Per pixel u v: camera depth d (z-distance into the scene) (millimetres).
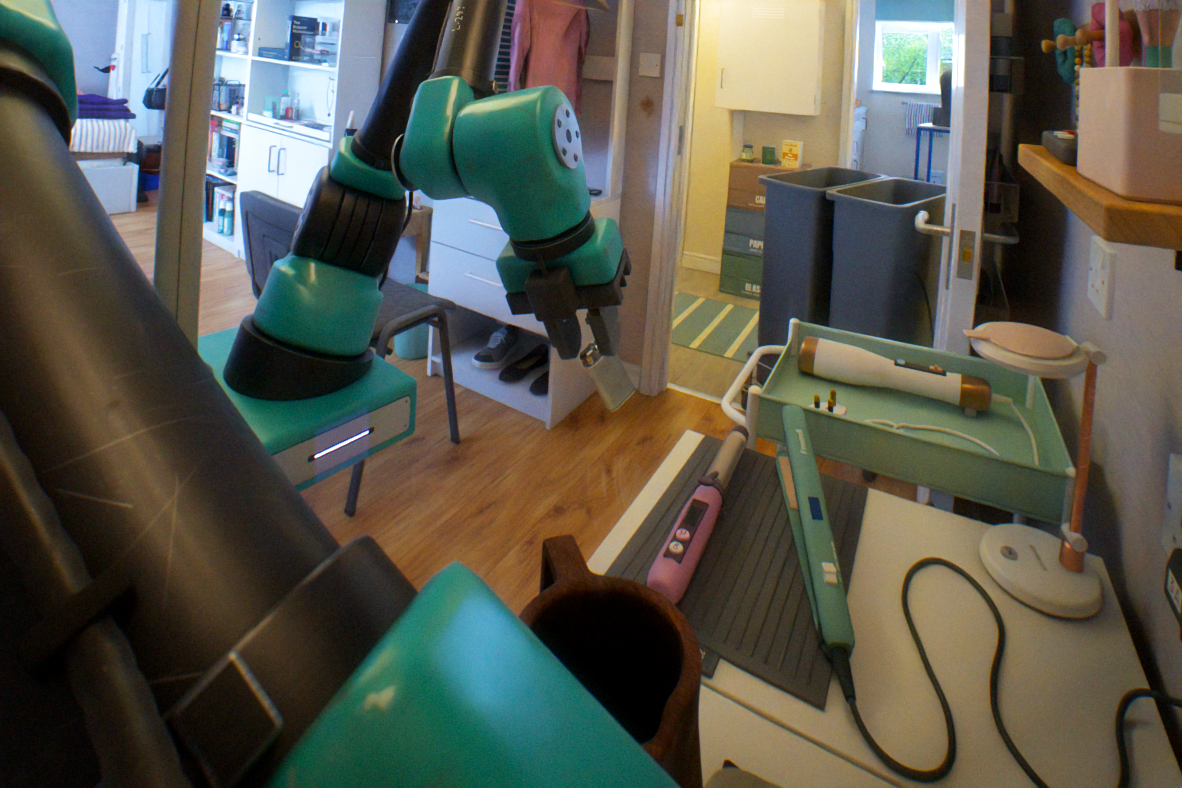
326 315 700
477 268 2052
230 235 3195
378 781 54
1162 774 329
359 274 759
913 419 770
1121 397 579
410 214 823
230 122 3416
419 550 1303
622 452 1762
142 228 3282
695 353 2475
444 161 456
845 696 383
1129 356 571
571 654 325
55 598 58
